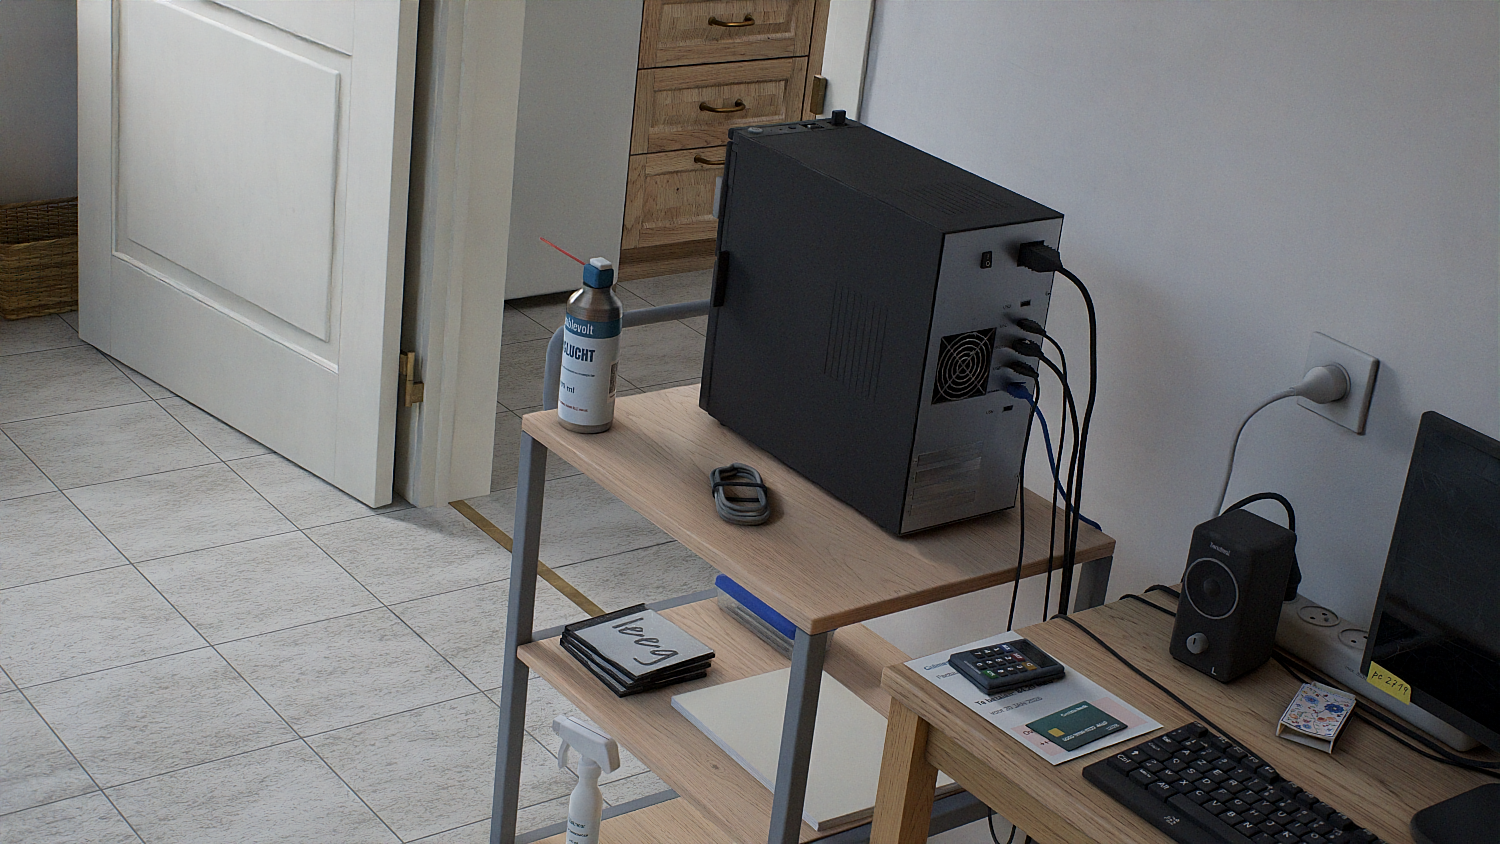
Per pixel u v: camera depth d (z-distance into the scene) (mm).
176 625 3649
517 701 2888
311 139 3985
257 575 3830
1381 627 2158
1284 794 2078
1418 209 2325
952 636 3008
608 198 5075
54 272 4958
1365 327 2400
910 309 2459
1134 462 2696
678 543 4112
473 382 4092
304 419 4174
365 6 3797
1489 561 2051
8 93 4821
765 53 5246
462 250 3957
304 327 4120
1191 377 2605
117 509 3994
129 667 3516
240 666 3555
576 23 4850
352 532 4012
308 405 4156
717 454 2705
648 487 2601
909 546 2535
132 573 3789
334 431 4119
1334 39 2375
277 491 4127
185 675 3513
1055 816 2130
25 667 3483
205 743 3345
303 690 3510
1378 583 2439
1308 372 2420
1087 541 2597
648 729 2702
